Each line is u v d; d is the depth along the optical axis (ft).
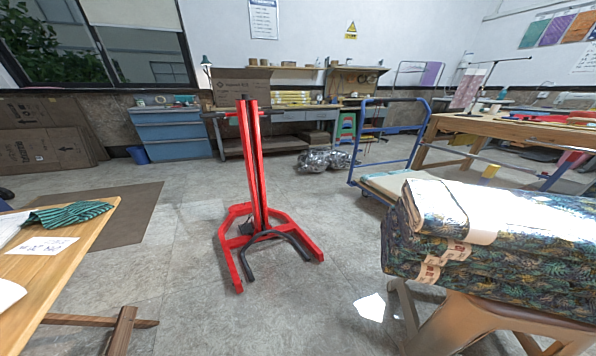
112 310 2.797
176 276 3.301
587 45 7.927
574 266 1.240
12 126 7.003
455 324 1.800
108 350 2.052
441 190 1.673
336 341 2.462
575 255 1.181
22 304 1.063
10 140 6.877
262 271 3.395
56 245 1.455
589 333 1.476
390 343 2.444
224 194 5.831
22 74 6.862
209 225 4.522
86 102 7.387
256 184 3.185
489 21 10.351
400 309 2.819
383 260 1.947
